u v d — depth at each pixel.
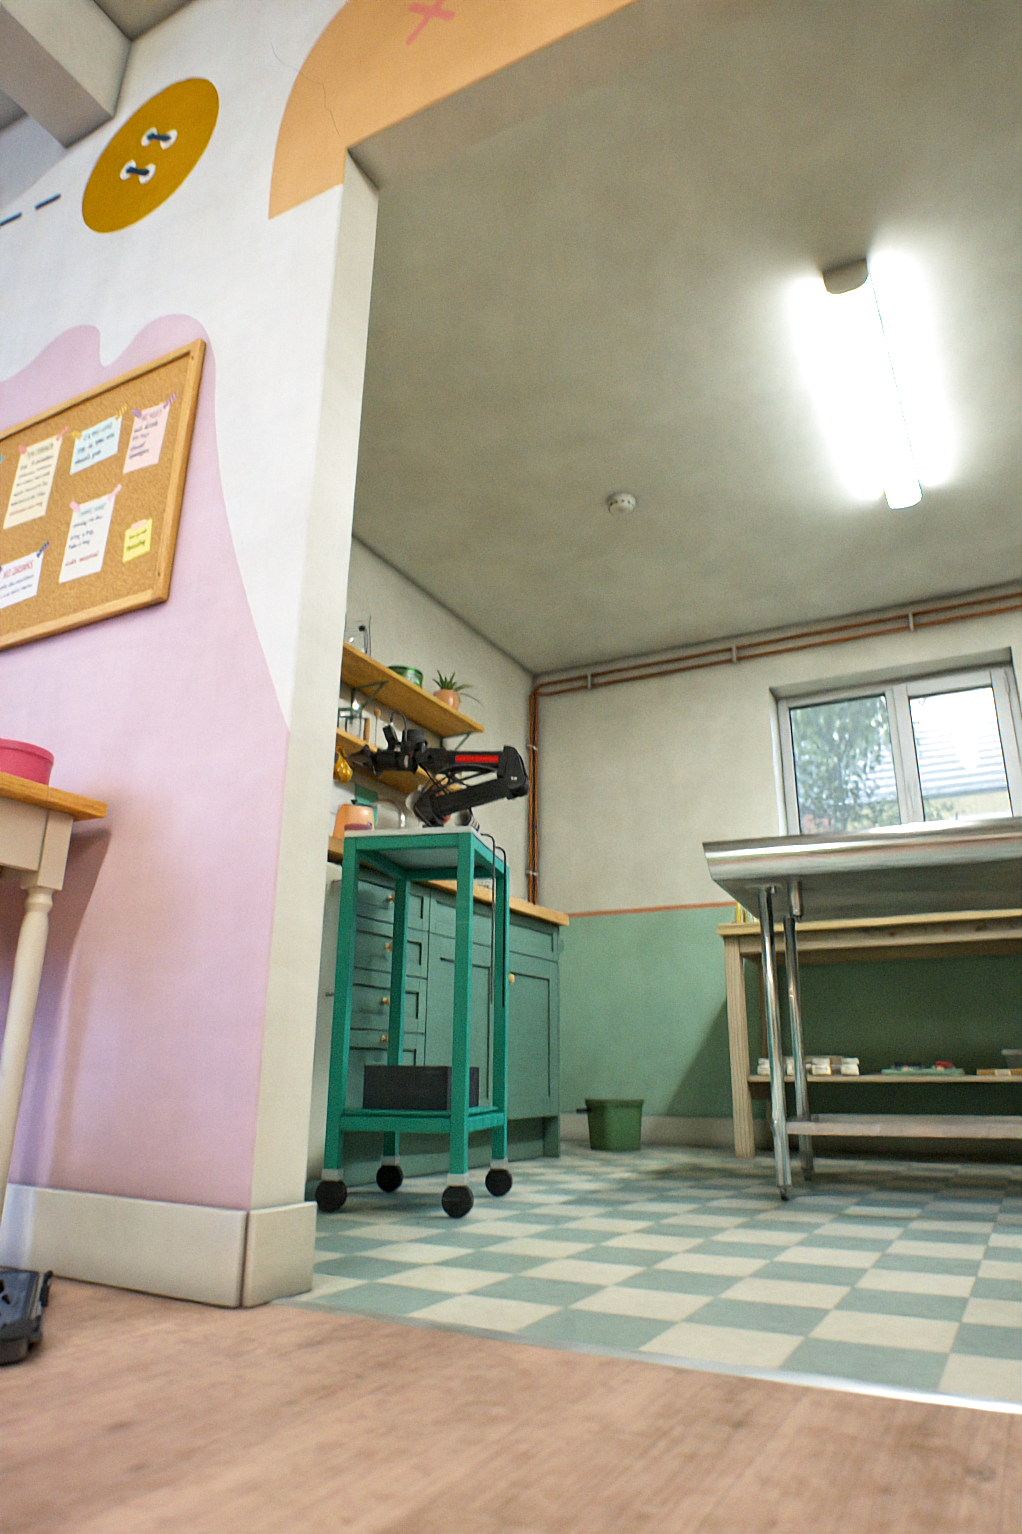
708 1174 3.059
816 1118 2.887
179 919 1.546
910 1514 0.685
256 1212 1.316
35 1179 1.530
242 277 2.012
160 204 2.280
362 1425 0.860
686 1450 0.809
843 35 2.034
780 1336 1.167
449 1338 1.151
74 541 1.992
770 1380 0.998
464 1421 0.874
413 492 3.717
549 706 5.324
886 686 4.650
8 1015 1.517
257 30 2.318
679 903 4.641
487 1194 2.523
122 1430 0.831
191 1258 1.324
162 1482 0.728
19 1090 1.491
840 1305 1.324
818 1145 4.021
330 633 1.692
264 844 1.506
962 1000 3.940
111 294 2.260
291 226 1.983
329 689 1.666
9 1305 1.227
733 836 4.613
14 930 1.736
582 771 5.106
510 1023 3.452
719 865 2.584
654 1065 4.465
